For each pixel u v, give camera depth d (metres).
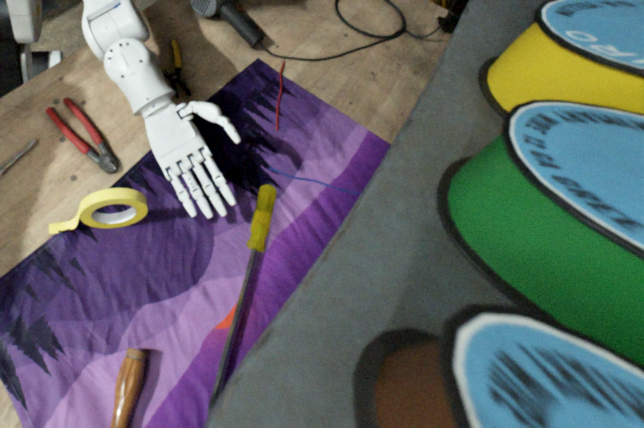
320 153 0.781
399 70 0.943
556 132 0.196
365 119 0.841
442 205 0.228
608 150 0.192
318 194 0.721
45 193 0.704
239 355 0.538
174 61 0.933
